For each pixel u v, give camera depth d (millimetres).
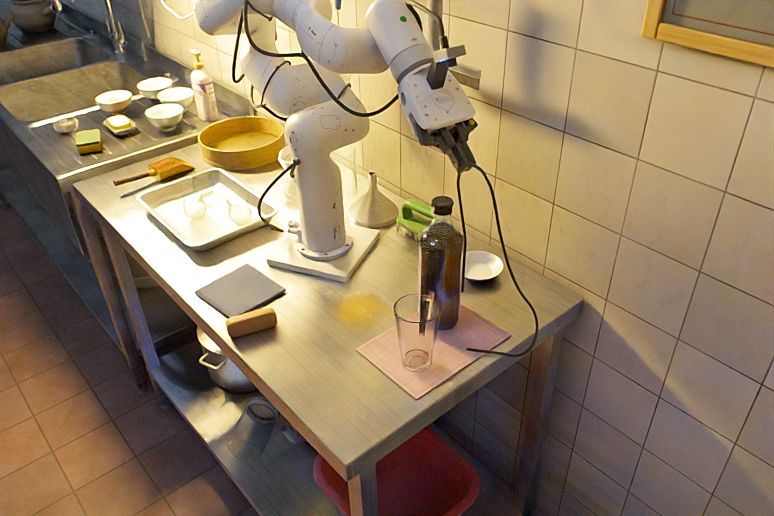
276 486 1732
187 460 2049
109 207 1612
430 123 1001
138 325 1995
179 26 2249
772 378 1041
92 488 1968
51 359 2437
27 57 2751
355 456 983
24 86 2395
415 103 1008
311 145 1230
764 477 1127
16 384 2332
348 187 1674
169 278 1363
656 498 1355
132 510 1904
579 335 1341
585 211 1201
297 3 1154
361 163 1713
